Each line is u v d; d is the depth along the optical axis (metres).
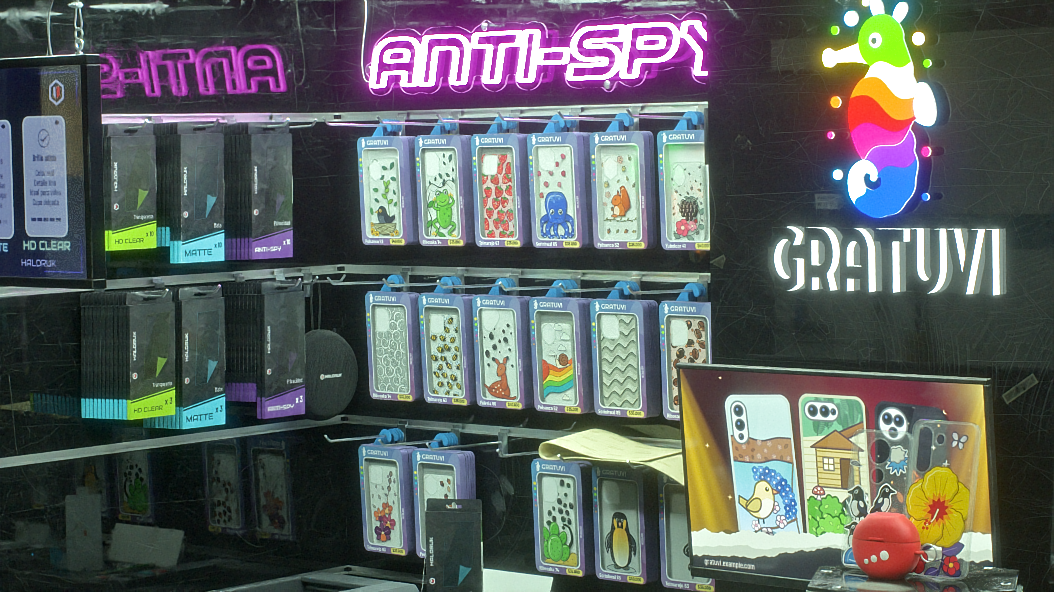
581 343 4.550
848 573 2.819
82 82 3.632
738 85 4.106
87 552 4.561
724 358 4.155
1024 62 3.770
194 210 4.577
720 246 4.147
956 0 3.838
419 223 4.811
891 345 3.947
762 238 4.093
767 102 4.072
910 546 2.757
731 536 4.071
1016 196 3.791
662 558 4.473
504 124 4.660
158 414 4.498
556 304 4.575
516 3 4.678
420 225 4.809
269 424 4.878
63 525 4.520
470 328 4.745
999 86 3.799
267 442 4.876
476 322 4.721
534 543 4.723
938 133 3.871
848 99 3.973
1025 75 3.770
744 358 4.129
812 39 4.010
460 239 4.746
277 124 4.739
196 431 4.743
